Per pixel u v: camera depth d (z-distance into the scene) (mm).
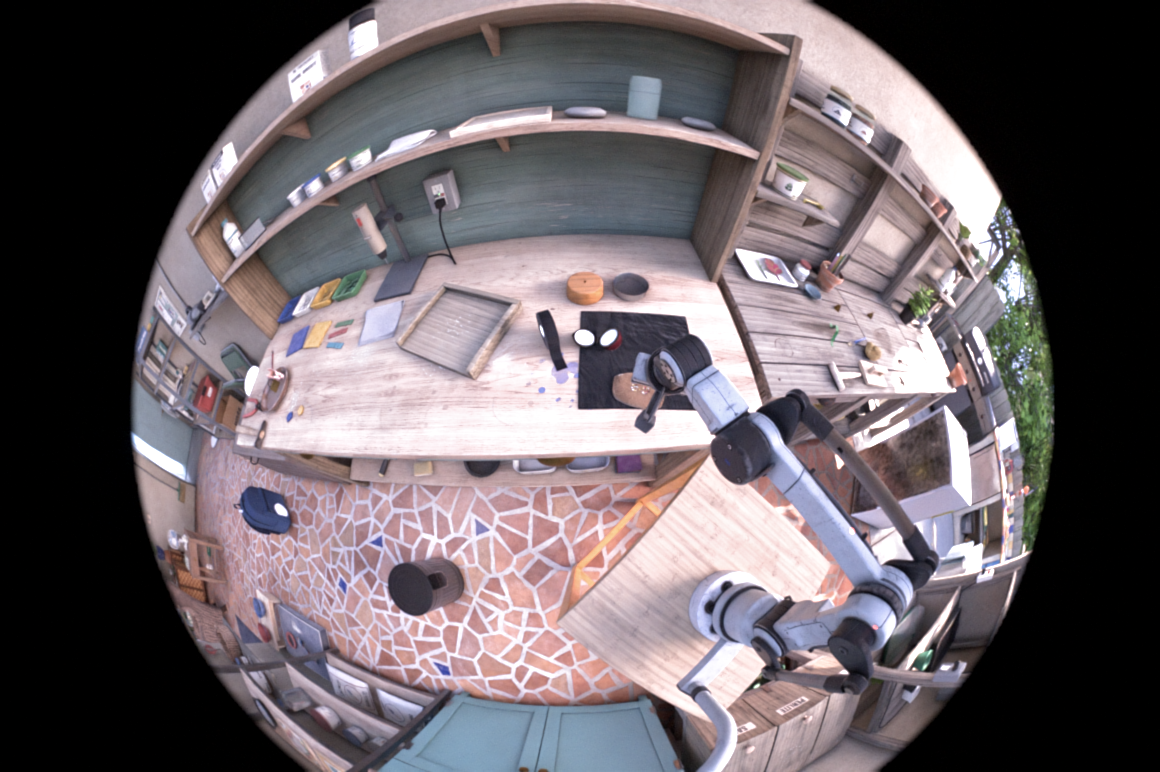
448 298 668
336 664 674
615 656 394
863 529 1242
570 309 676
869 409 1286
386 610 1019
